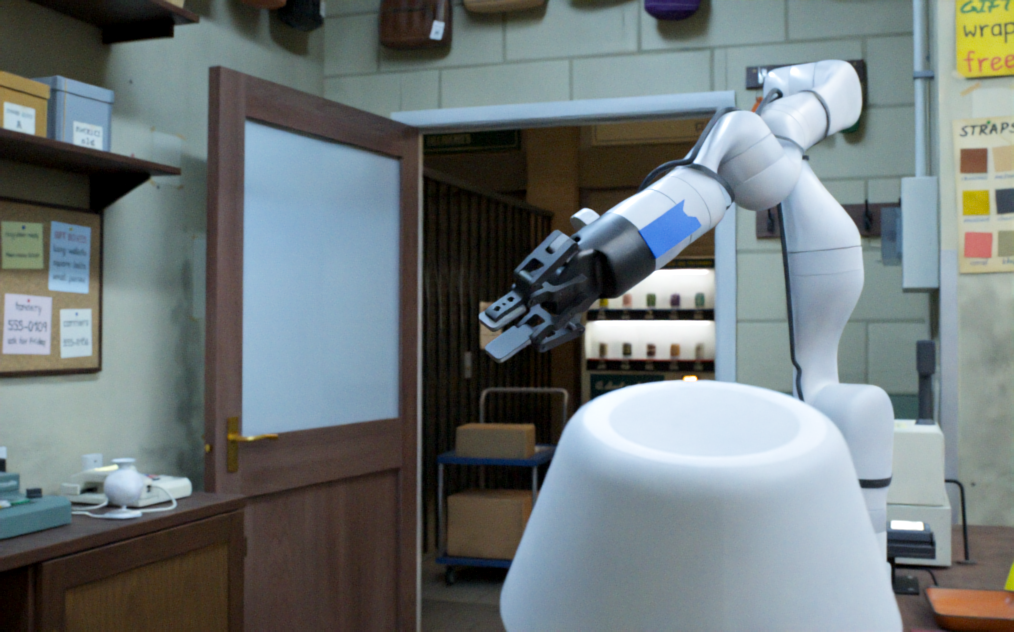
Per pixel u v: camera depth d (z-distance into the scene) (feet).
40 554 6.788
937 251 8.182
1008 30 7.687
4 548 6.714
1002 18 7.706
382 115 12.829
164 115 10.194
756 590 1.613
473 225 29.338
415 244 12.540
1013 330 7.641
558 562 1.743
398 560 12.212
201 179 10.742
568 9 12.151
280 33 12.141
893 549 5.400
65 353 8.881
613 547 1.669
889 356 10.998
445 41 12.270
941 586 5.194
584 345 25.317
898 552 5.398
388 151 12.055
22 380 8.495
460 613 16.491
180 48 10.425
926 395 6.322
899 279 10.989
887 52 11.079
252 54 11.607
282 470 10.360
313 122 10.845
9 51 8.376
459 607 16.849
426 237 20.604
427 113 12.595
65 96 7.998
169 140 10.264
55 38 8.847
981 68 7.725
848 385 4.620
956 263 7.765
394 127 12.168
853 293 4.550
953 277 7.769
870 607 1.708
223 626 8.691
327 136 11.052
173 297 10.312
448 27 12.254
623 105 11.876
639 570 1.644
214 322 9.590
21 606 6.797
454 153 29.419
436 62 12.630
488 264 23.727
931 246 8.196
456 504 18.227
